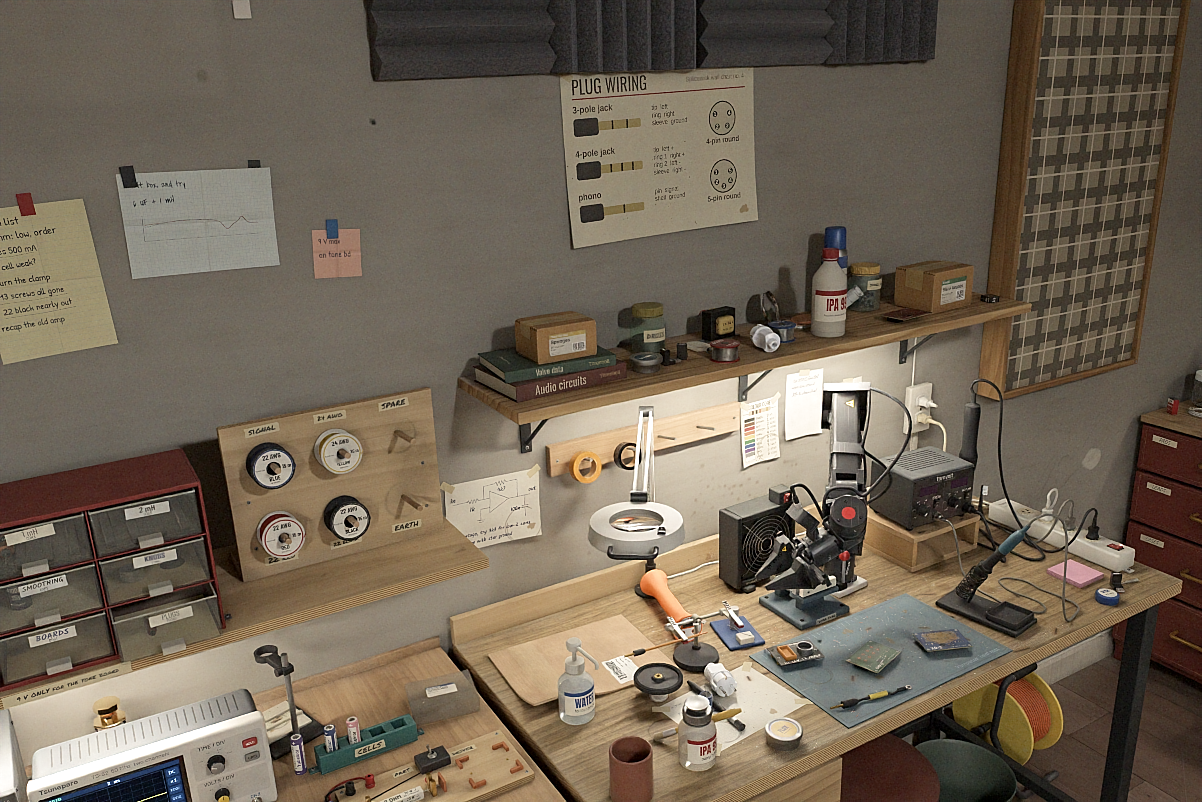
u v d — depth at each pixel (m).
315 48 1.483
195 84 1.413
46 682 1.254
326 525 1.523
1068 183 2.357
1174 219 2.723
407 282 1.650
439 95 1.596
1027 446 2.649
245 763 1.413
